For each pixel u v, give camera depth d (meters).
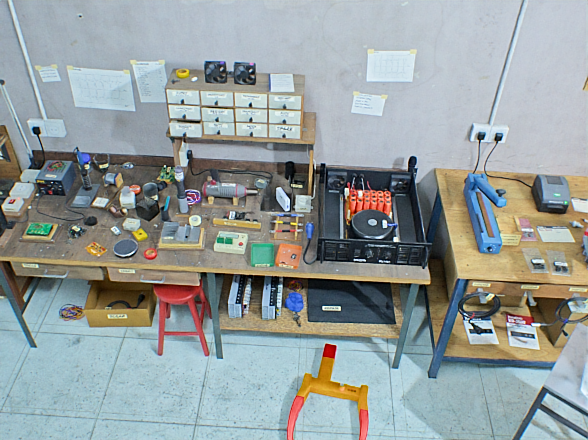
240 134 2.664
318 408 2.926
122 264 2.565
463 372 3.116
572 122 2.854
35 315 3.303
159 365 3.083
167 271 2.645
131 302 3.397
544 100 2.780
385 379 3.068
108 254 2.601
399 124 2.907
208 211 2.847
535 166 3.042
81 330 3.237
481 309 3.182
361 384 2.944
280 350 3.184
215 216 2.821
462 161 3.041
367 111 2.863
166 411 2.883
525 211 2.817
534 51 2.616
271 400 2.951
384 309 3.046
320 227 2.787
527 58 2.641
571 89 2.735
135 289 3.466
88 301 3.229
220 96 2.535
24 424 2.799
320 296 3.098
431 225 3.243
